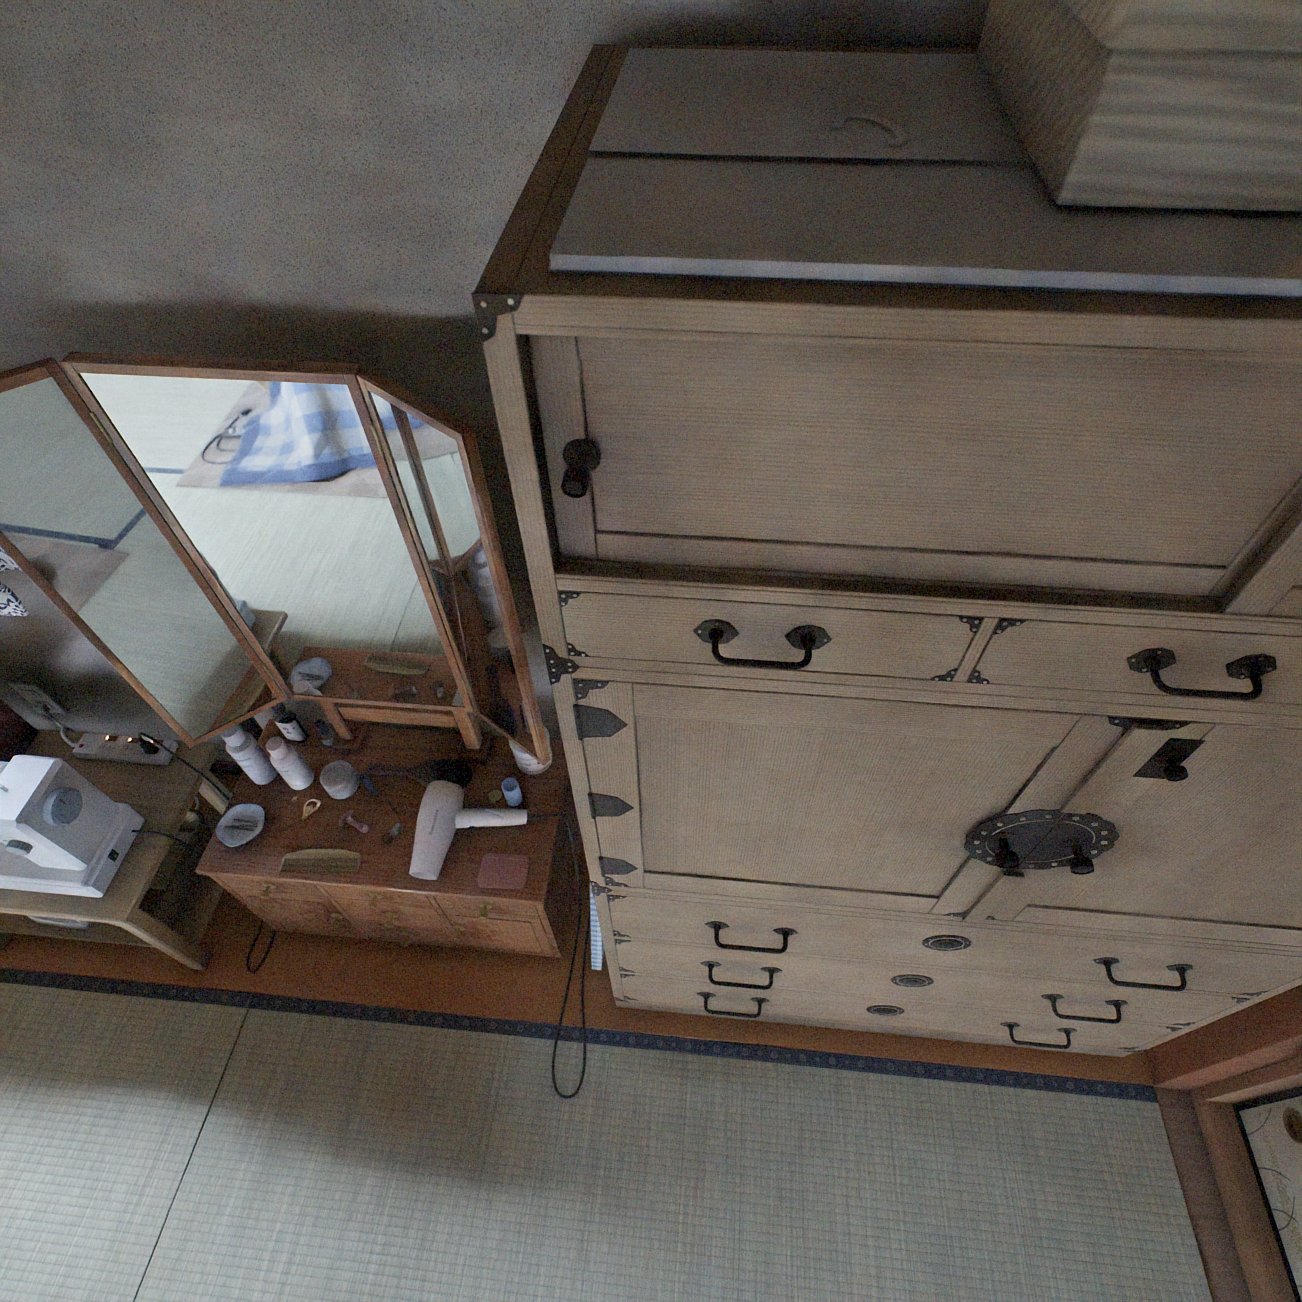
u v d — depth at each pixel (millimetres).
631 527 576
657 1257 1393
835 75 599
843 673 655
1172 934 1035
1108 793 766
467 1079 1576
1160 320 396
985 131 520
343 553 1115
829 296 412
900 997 1386
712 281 424
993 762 749
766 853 965
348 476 998
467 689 1359
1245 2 361
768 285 420
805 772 799
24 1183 1475
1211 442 473
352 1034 1631
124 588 1122
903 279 413
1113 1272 1371
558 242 431
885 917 1086
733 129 528
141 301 987
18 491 961
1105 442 480
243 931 1770
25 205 904
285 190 862
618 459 527
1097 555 553
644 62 622
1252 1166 1432
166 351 1042
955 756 747
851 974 1308
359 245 903
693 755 793
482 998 1672
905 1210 1431
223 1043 1624
